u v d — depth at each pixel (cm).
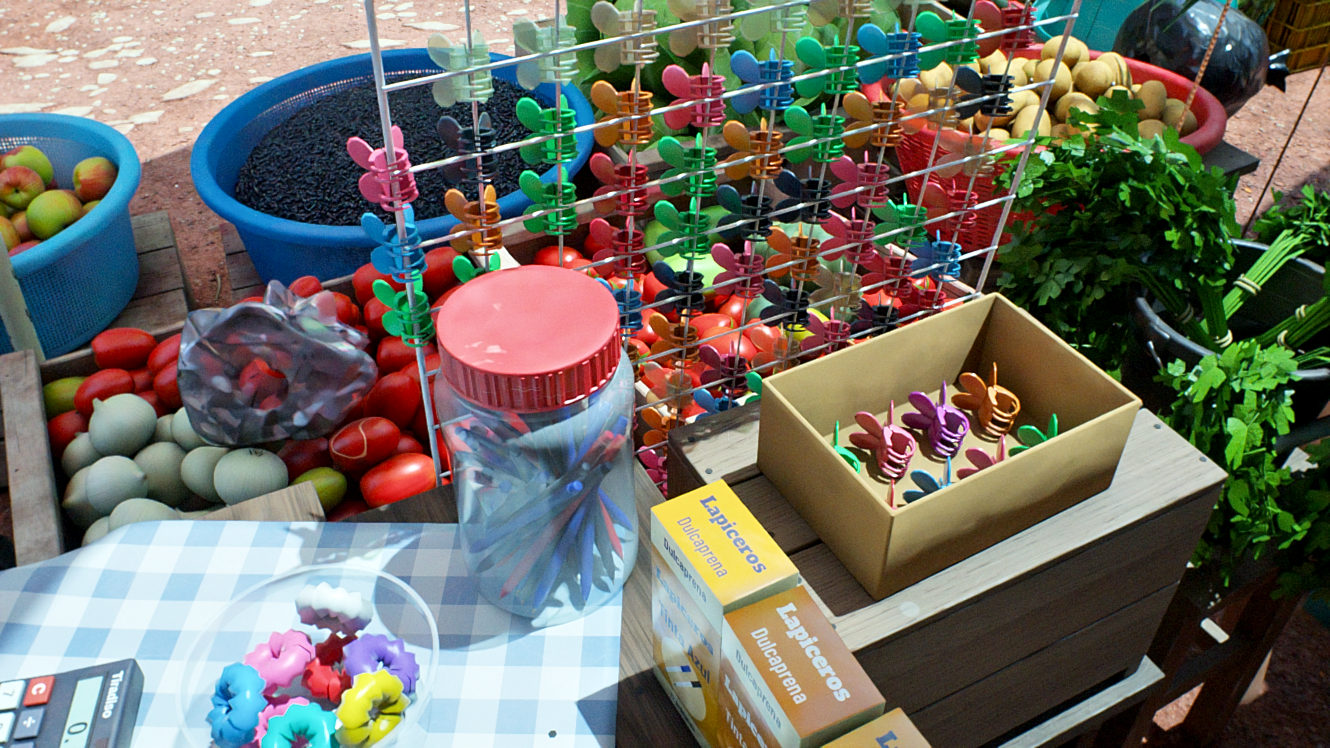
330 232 156.1
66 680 65.5
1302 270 110.6
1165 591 89.7
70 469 120.1
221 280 223.6
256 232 159.4
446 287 144.3
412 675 63.8
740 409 88.0
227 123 184.6
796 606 53.5
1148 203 103.7
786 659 51.1
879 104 77.3
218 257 230.0
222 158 181.9
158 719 65.6
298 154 181.7
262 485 108.3
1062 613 82.3
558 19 59.0
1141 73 173.9
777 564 55.6
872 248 84.1
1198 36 176.4
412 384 116.6
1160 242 106.3
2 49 314.6
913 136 151.7
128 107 285.5
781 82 69.2
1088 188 103.2
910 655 74.4
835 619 72.1
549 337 61.2
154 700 66.7
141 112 283.2
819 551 76.6
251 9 336.2
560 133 63.3
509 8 334.7
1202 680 125.5
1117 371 127.5
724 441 85.2
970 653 78.8
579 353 59.9
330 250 161.5
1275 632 125.9
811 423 82.9
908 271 95.0
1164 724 143.0
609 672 68.2
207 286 221.8
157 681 67.7
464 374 60.0
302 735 60.9
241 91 292.0
